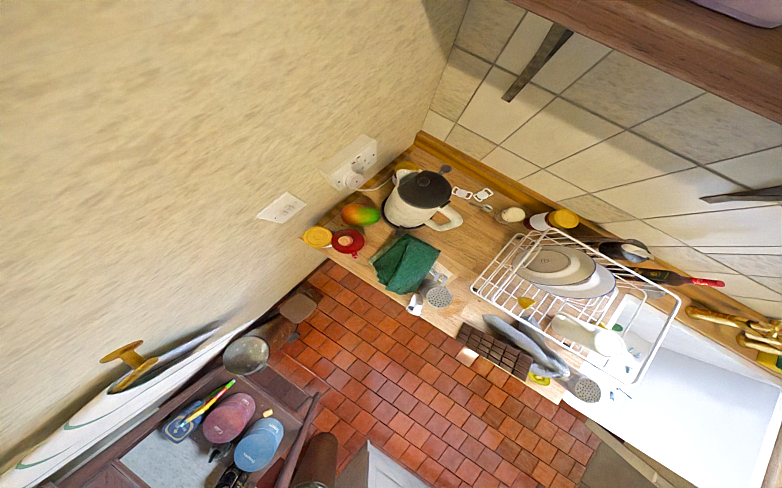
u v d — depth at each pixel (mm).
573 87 285
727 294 473
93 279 185
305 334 1243
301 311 1098
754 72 119
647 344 714
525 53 281
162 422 896
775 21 119
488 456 1131
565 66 270
